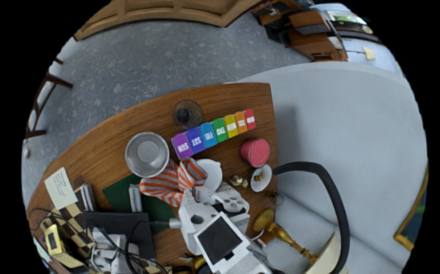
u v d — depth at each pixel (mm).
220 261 65
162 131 205
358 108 205
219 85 226
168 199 248
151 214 241
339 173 364
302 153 503
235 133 255
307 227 485
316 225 474
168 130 211
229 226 82
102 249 134
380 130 155
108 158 164
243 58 898
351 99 214
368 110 173
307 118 409
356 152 272
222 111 251
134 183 204
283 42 1008
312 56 1159
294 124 478
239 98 259
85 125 471
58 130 289
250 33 792
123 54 421
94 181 155
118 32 257
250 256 61
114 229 176
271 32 856
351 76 167
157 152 212
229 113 260
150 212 239
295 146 524
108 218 166
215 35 682
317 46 717
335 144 344
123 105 607
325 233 417
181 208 120
